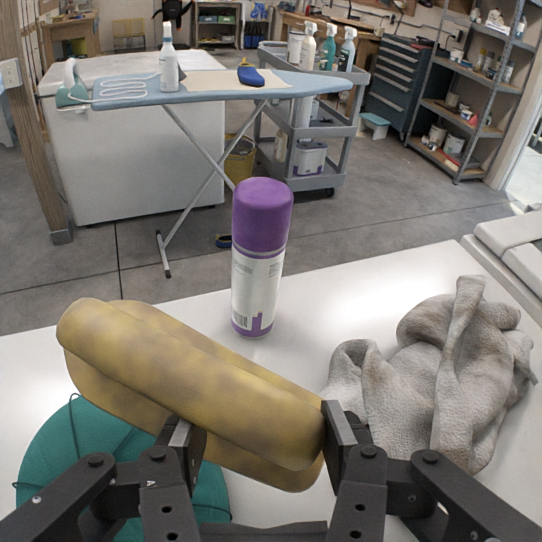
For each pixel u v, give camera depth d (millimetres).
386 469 91
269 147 2492
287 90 1262
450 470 87
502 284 539
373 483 85
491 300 485
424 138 3038
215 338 397
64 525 67
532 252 539
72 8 3878
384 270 510
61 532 65
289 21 4272
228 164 2213
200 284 1683
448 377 298
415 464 92
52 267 1661
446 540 73
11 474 253
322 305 449
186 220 2041
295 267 1834
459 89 2889
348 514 69
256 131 2420
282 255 326
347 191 2467
